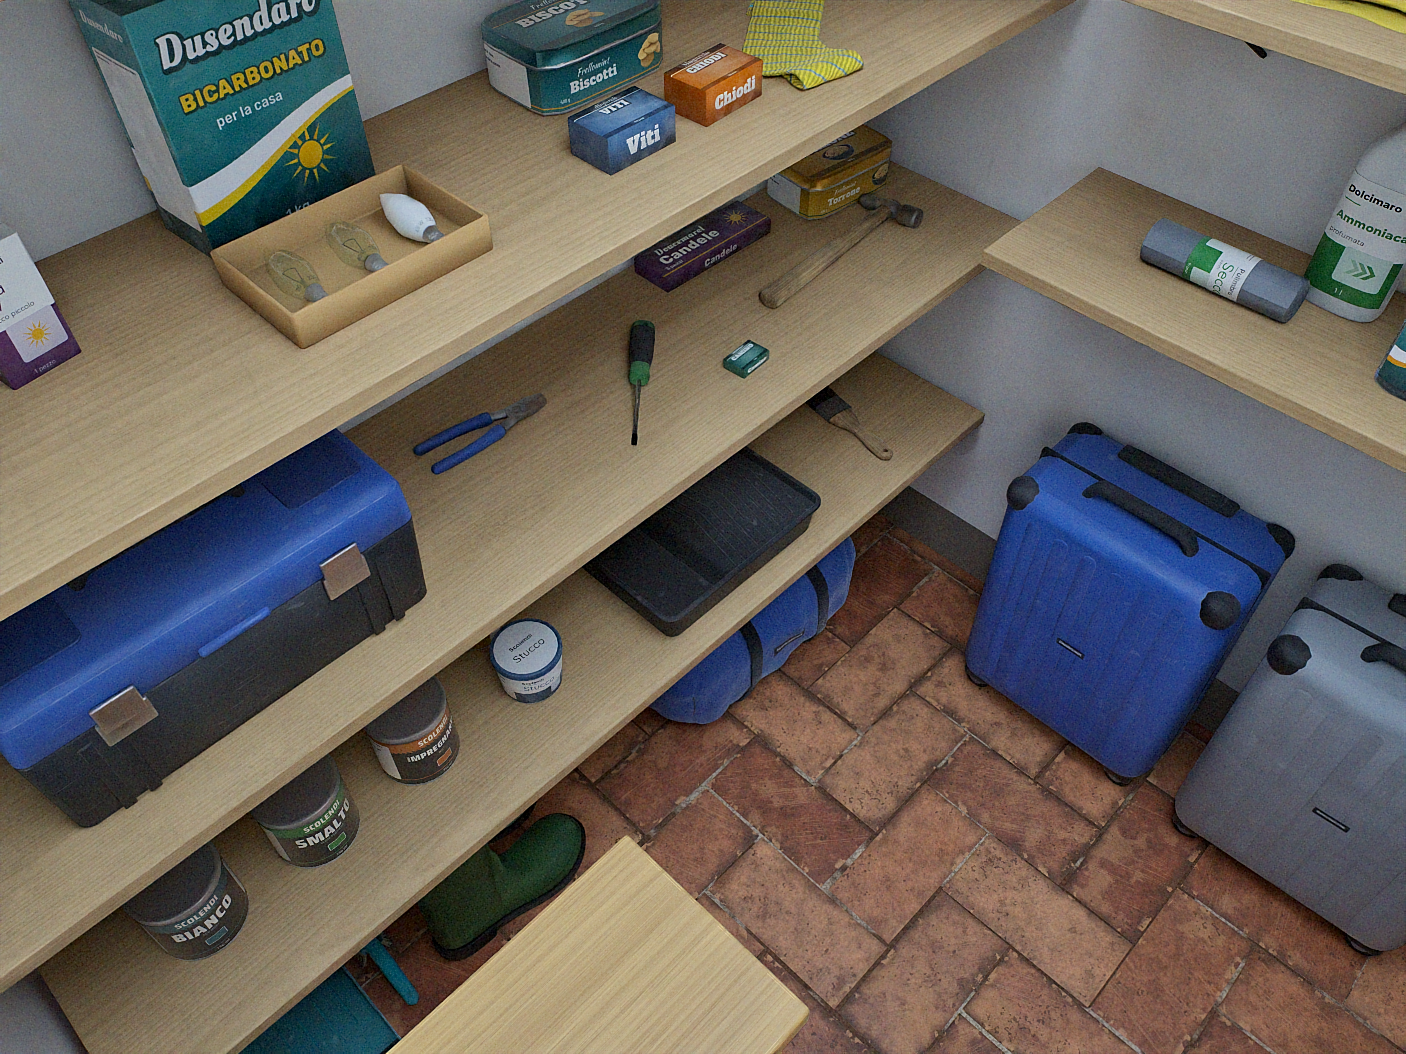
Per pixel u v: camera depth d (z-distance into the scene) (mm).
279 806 1314
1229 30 1053
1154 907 1777
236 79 916
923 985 1697
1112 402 1747
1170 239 1337
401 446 1347
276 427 846
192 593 969
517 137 1132
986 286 1800
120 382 882
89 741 949
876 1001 1682
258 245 968
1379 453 1177
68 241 1006
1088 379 1756
